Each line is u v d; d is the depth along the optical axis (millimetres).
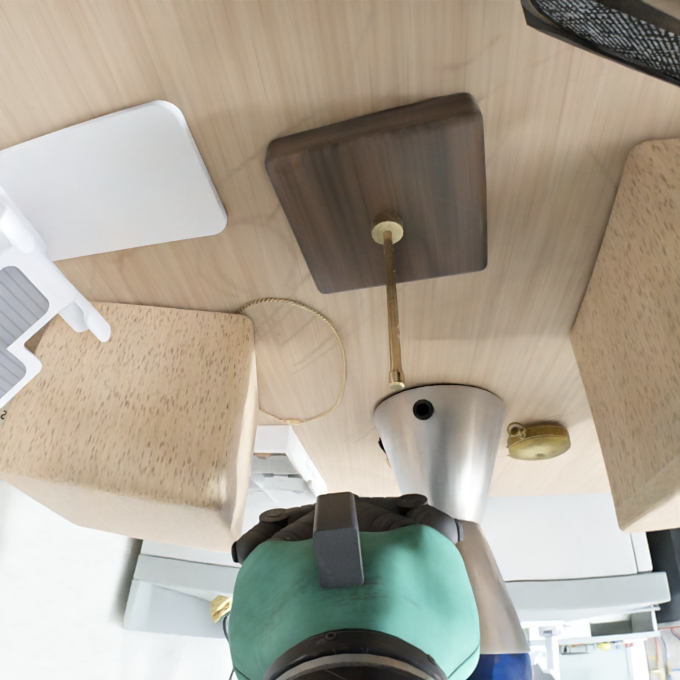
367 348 264
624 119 135
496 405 284
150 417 210
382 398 310
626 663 2205
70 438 203
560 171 157
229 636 147
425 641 120
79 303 174
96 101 160
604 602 377
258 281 230
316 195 161
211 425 207
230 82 149
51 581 406
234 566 502
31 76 153
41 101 161
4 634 336
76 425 208
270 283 230
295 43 136
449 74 136
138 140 165
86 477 192
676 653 2135
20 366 171
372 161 147
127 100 158
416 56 134
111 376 224
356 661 103
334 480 465
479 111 130
